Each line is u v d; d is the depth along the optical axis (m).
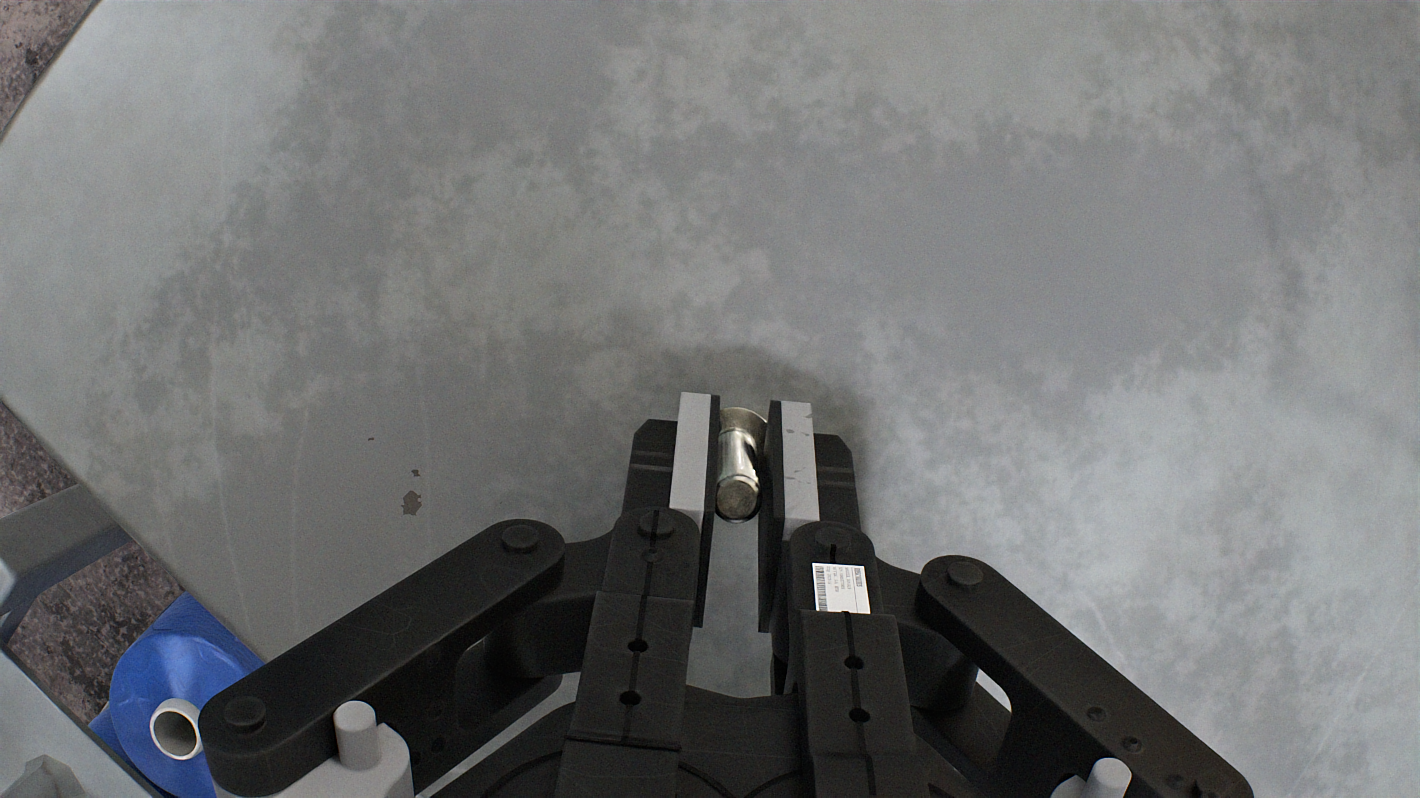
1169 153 0.222
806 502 0.183
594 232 0.227
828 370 0.229
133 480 0.236
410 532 0.236
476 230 0.227
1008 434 0.230
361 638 0.147
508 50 0.222
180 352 0.231
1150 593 0.235
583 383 0.231
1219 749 0.239
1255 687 0.237
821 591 0.162
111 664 1.088
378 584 0.237
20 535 0.386
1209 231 0.224
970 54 0.220
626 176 0.225
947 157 0.223
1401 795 0.241
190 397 0.233
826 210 0.225
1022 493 0.232
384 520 0.235
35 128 0.225
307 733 0.133
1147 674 0.237
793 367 0.230
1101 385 0.229
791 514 0.180
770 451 0.200
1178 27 0.218
